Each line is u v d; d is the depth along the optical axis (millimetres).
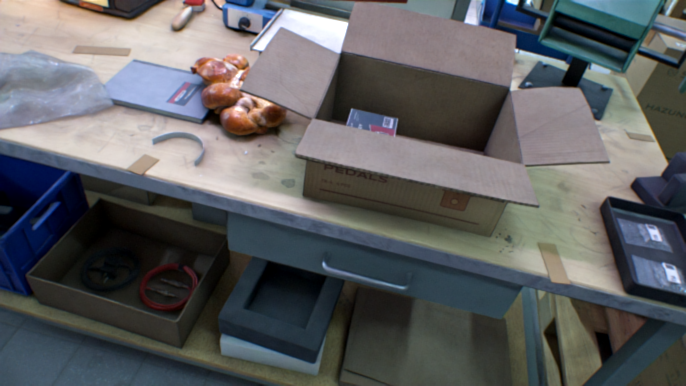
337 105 922
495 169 647
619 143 1044
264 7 1151
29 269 1239
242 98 857
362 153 621
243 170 805
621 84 1269
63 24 1082
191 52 1069
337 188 759
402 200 754
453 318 1350
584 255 772
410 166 613
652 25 995
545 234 796
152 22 1148
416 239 745
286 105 687
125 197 1547
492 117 883
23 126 808
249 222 806
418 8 1304
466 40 868
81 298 1175
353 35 861
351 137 654
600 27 1044
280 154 850
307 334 1137
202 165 800
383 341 1265
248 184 782
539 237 788
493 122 890
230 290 1360
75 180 1342
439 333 1307
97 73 956
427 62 850
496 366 1257
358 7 880
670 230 844
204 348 1222
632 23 943
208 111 904
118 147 803
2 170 1384
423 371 1218
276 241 823
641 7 943
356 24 868
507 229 791
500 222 801
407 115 908
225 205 770
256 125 865
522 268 733
